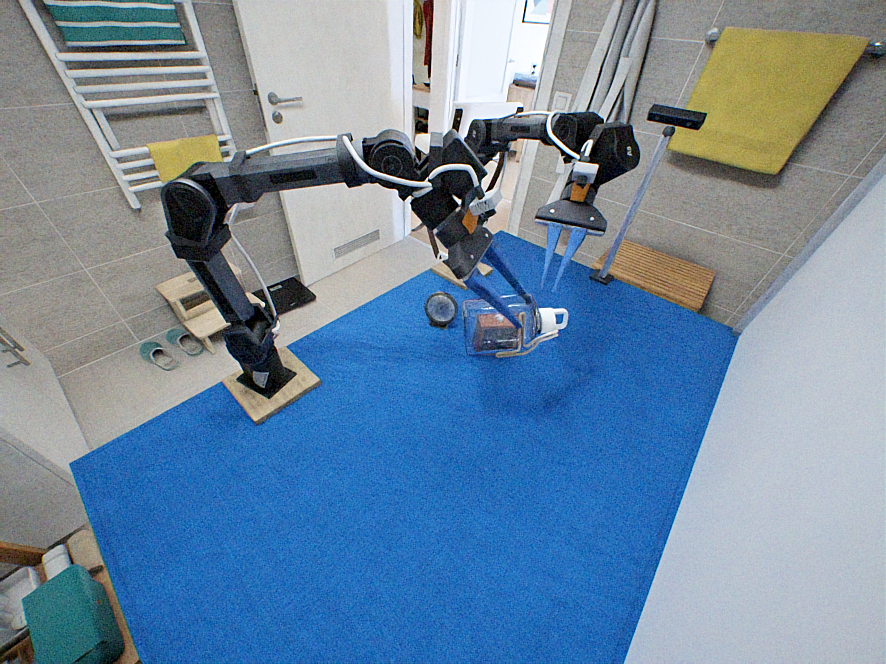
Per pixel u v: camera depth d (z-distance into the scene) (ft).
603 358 2.918
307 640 1.518
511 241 4.368
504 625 1.594
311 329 6.489
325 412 2.375
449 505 1.971
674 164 4.741
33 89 3.900
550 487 2.081
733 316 5.142
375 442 2.232
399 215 8.666
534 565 1.777
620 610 1.660
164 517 1.842
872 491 0.894
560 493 2.058
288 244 7.257
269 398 2.360
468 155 1.483
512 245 4.292
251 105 5.553
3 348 3.821
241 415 2.321
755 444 1.636
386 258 8.502
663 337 3.163
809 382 1.526
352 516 1.899
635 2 4.002
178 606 1.578
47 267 4.686
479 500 2.001
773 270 4.589
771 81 3.607
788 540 1.061
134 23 3.956
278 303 6.850
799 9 3.486
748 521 1.312
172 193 1.444
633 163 1.858
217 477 2.012
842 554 0.863
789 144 3.745
